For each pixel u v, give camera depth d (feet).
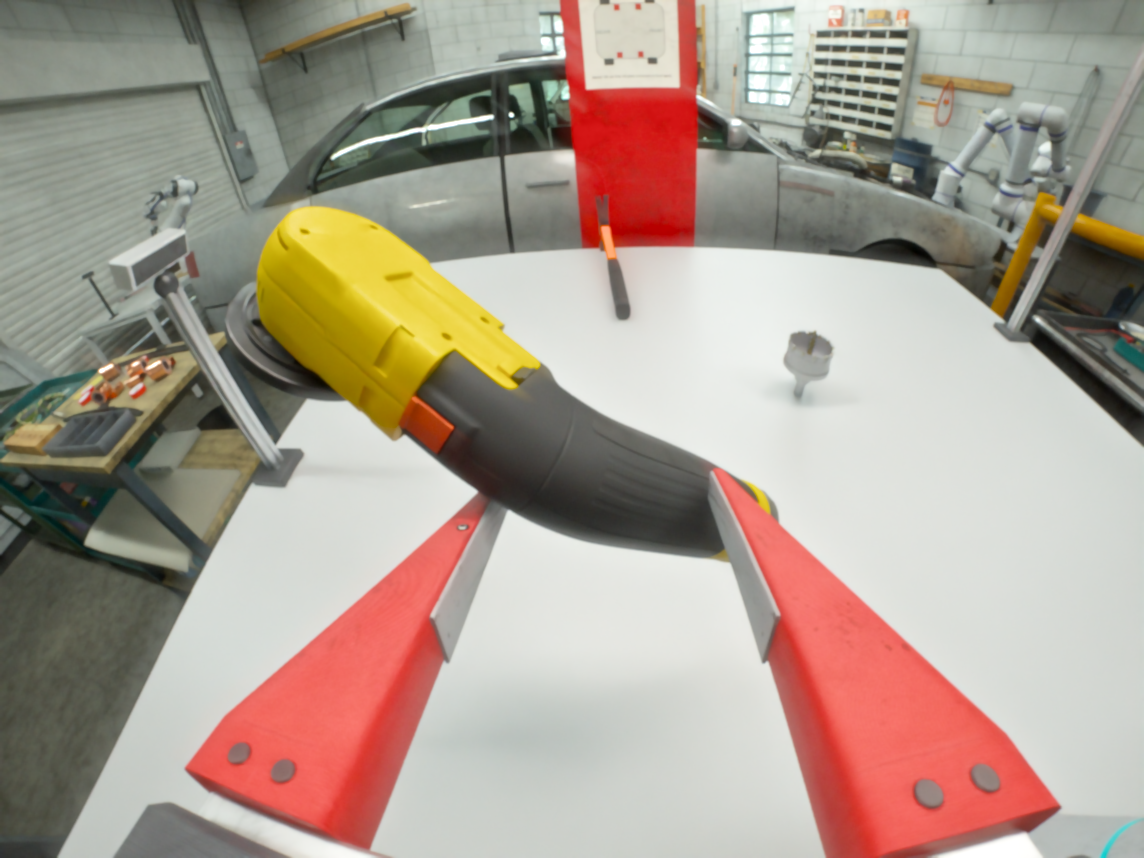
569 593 1.155
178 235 0.979
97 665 3.293
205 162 9.878
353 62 11.486
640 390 1.769
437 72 11.998
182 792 0.683
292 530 1.373
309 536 1.351
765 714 0.838
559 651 1.032
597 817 0.713
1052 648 0.731
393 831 0.687
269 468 1.565
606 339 2.075
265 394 7.438
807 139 11.133
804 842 0.598
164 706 0.853
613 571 1.194
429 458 1.590
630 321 2.185
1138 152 4.367
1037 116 4.282
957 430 1.410
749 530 0.355
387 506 1.434
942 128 8.040
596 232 3.213
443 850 0.661
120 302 7.251
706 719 0.856
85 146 6.013
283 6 9.629
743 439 1.516
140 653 3.488
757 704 0.860
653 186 2.911
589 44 2.195
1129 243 2.583
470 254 5.744
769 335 2.009
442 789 0.770
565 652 1.028
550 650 1.035
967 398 1.544
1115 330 2.266
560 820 0.713
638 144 2.692
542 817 0.720
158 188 8.374
